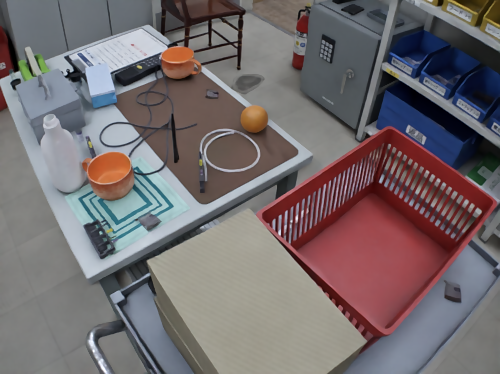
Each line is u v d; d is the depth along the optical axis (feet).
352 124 7.564
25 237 5.641
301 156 3.320
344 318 1.540
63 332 4.709
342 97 7.463
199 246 1.735
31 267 5.304
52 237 5.692
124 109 3.610
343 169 2.481
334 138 7.598
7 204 6.039
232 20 10.839
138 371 4.486
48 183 2.957
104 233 2.639
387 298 2.388
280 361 1.410
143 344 2.117
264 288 1.616
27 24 6.540
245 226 1.823
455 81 6.077
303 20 8.389
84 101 3.688
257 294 1.596
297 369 1.391
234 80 8.733
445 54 6.091
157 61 4.061
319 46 7.338
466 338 4.949
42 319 4.790
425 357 2.136
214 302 1.560
